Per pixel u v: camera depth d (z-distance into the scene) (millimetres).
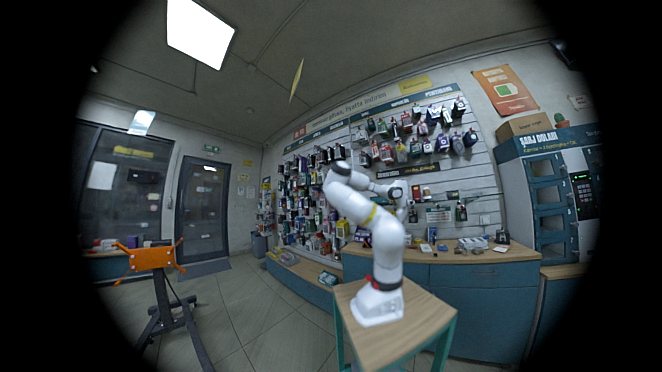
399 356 144
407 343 172
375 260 368
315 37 802
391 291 310
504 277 288
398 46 860
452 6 396
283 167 2036
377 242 316
